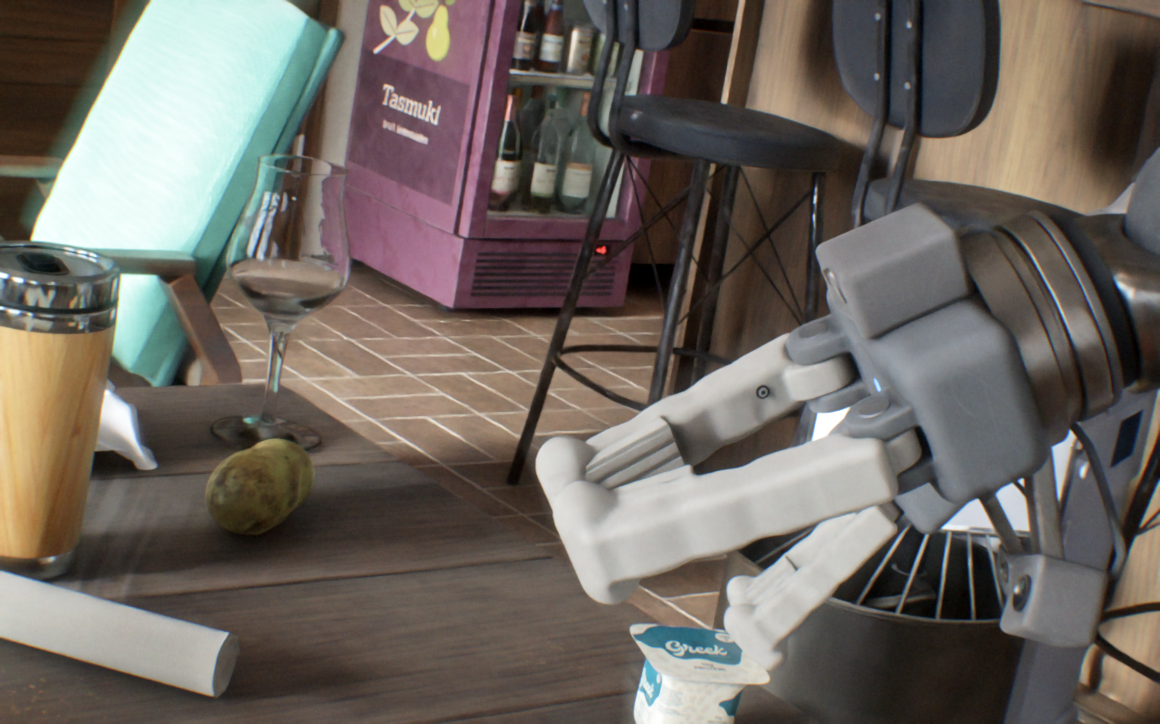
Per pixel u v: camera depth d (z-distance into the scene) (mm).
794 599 972
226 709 993
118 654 996
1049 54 3404
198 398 1479
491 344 4819
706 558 3614
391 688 1051
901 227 578
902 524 985
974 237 579
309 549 1224
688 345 4108
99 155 3098
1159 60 3165
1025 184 3454
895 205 2939
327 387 4248
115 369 3069
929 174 3629
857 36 2998
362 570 1206
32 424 1065
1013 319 560
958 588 2482
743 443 4032
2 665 993
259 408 1481
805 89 3874
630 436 605
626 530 560
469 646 1123
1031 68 3436
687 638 1048
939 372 546
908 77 2892
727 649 1045
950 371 547
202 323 2796
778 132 3498
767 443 3978
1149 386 581
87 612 1002
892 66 2945
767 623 970
